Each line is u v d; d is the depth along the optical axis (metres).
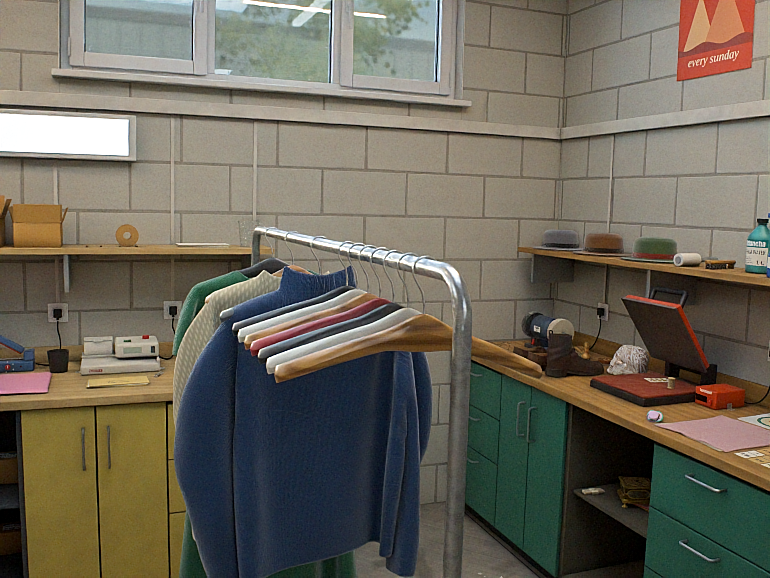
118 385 2.866
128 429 2.787
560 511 3.053
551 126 4.070
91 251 3.022
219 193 3.462
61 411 2.692
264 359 1.104
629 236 3.583
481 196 3.962
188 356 1.723
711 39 3.056
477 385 3.712
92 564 2.792
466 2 3.805
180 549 2.910
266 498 1.554
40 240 2.996
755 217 2.874
